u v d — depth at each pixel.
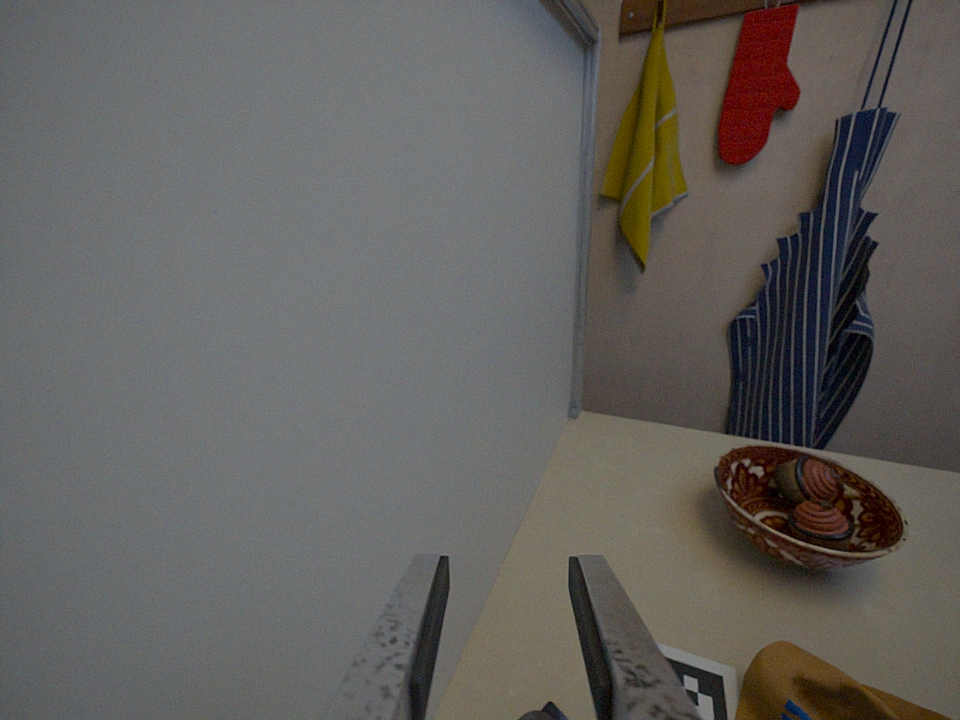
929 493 0.612
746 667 0.415
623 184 0.984
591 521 0.600
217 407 0.156
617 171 0.968
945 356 0.885
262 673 0.192
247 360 0.165
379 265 0.233
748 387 1.046
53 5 0.103
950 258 0.816
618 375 1.209
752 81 0.801
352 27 0.193
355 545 0.245
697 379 1.121
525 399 0.543
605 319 1.152
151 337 0.132
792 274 0.895
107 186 0.117
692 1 0.797
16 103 0.099
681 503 0.622
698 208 0.950
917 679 0.397
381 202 0.227
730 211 0.928
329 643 0.234
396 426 0.269
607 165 0.952
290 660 0.208
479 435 0.407
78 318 0.115
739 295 0.993
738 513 0.494
